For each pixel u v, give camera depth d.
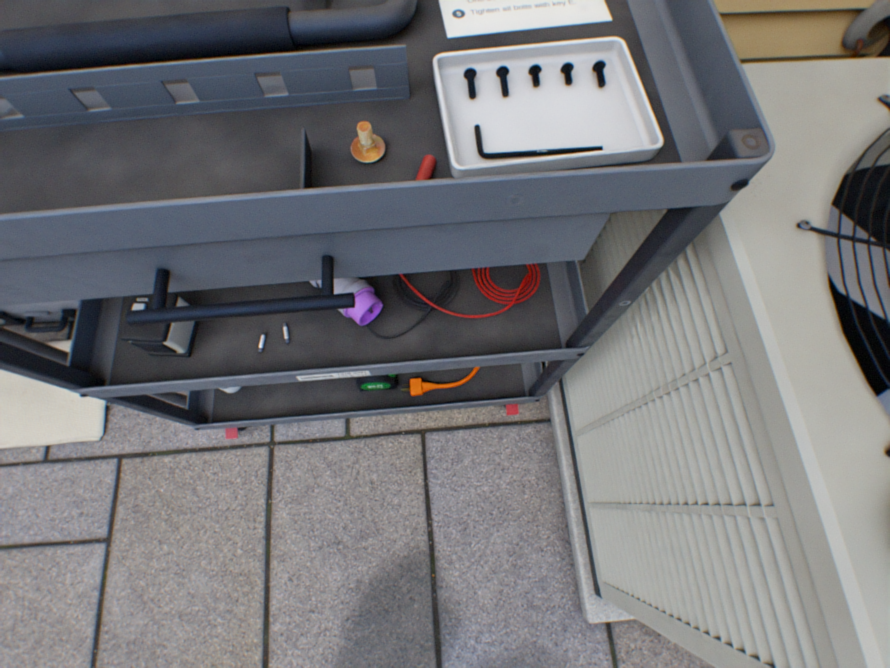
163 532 0.981
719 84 0.323
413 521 0.989
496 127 0.335
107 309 0.692
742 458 0.430
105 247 0.301
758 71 0.477
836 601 0.325
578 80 0.351
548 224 0.337
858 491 0.335
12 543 0.972
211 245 0.325
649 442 0.624
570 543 0.973
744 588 0.435
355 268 0.374
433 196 0.282
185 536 0.979
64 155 0.331
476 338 0.675
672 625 0.584
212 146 0.333
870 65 0.481
